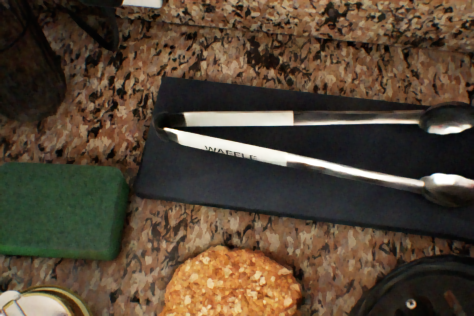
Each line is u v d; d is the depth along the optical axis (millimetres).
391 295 355
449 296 405
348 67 496
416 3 449
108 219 408
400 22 471
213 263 410
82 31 525
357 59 499
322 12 475
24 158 469
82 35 523
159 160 452
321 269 418
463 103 413
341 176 420
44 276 424
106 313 410
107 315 410
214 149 439
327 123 450
